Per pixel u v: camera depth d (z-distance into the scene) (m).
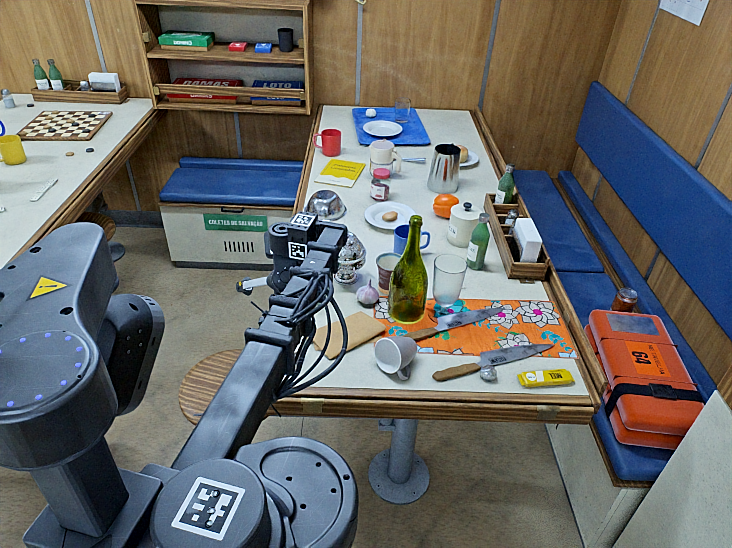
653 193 1.917
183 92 2.324
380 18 2.351
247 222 2.519
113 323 0.470
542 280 1.497
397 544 1.630
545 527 1.689
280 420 1.983
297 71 2.485
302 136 2.685
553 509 1.739
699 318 1.710
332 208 1.704
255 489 0.400
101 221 2.216
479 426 1.993
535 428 1.994
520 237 1.490
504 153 2.728
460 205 1.611
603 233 2.275
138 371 0.505
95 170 1.939
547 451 1.915
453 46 2.418
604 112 2.324
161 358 2.213
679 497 1.221
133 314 0.489
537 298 1.431
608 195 2.359
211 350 2.259
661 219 1.861
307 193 1.854
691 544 1.173
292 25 2.365
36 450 0.308
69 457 0.323
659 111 1.979
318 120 2.405
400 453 1.677
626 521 1.479
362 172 2.000
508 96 2.552
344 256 1.377
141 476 0.431
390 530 1.665
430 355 1.247
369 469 1.819
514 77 2.498
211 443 0.504
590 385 1.189
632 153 2.074
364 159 2.091
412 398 1.146
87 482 0.362
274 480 0.479
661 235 1.858
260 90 2.315
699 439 1.158
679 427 1.344
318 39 2.406
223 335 2.334
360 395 1.145
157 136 2.694
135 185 2.862
